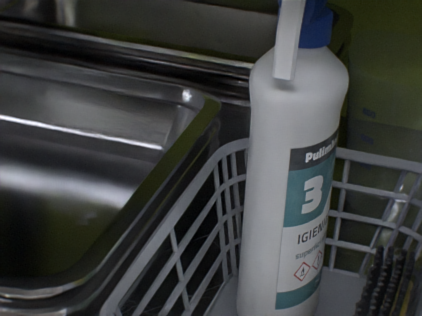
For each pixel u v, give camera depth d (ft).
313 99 2.358
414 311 2.710
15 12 3.474
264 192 2.458
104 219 2.757
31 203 2.807
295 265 2.541
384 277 2.669
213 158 2.759
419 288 2.732
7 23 3.186
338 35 3.225
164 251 2.977
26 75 3.128
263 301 2.577
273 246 2.507
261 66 2.426
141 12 3.621
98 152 3.070
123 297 2.409
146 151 3.059
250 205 2.516
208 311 2.710
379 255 2.770
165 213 2.620
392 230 3.137
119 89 3.060
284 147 2.393
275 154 2.405
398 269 2.703
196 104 2.984
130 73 3.052
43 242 2.649
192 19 3.577
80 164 3.003
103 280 2.262
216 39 3.570
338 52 3.260
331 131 2.453
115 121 3.079
